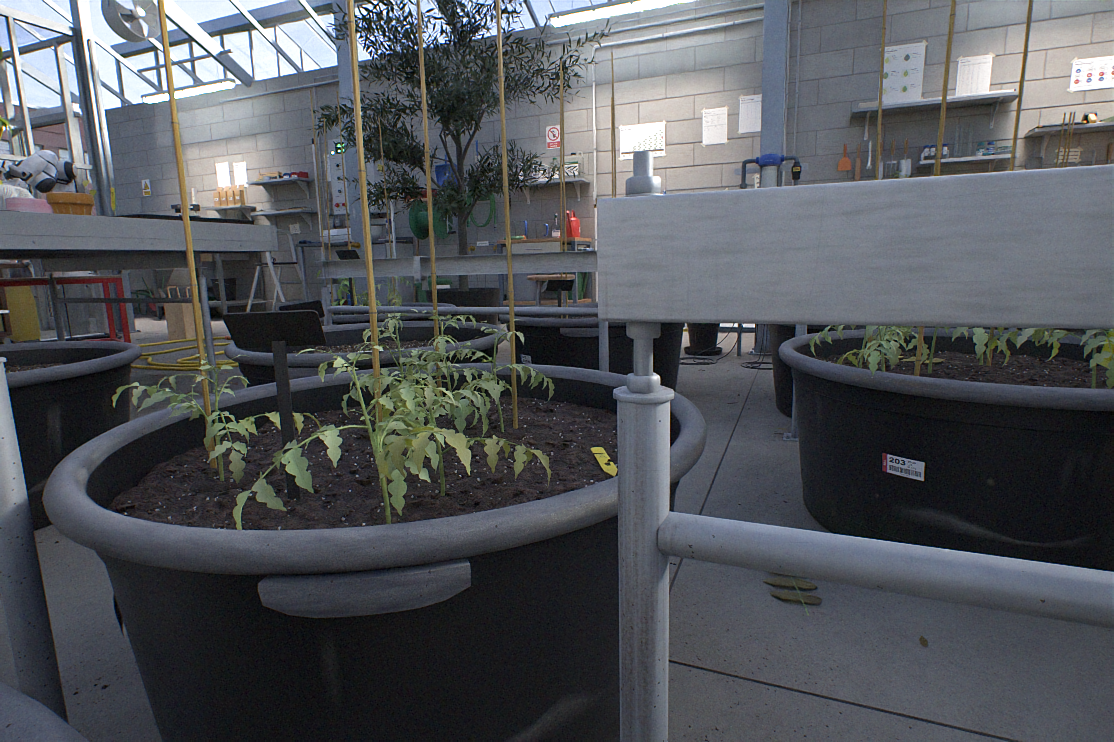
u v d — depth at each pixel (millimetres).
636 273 334
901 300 286
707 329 3570
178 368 3534
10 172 3152
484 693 556
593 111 5522
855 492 1160
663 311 331
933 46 4512
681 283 325
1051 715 754
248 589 495
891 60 4625
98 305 5924
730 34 5029
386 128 3239
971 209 270
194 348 4551
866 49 4678
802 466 1369
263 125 7109
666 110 5326
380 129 2974
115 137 8128
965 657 866
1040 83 4308
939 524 1042
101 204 5654
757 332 3362
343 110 3381
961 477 1001
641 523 362
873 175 4798
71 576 1165
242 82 6992
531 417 1043
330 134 6760
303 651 513
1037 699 782
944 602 1003
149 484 779
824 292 298
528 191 5948
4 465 581
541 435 954
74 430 1427
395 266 2314
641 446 354
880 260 287
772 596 1034
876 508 1125
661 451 356
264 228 2928
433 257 1060
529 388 1201
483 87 2933
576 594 583
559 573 563
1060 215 258
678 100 5273
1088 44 4177
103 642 954
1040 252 263
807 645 902
